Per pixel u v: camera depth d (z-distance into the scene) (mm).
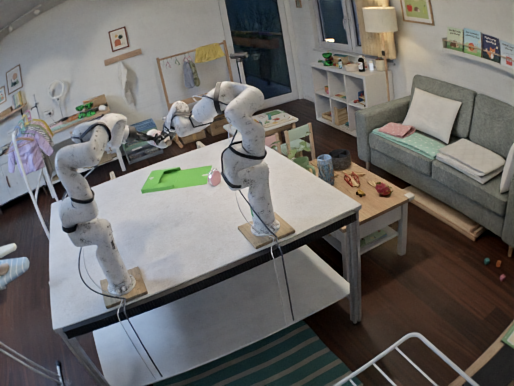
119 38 4660
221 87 1440
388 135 3279
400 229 2525
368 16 3408
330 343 2080
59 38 4266
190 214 1970
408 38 3632
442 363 1748
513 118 2441
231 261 1589
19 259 1628
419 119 3267
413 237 2759
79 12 4249
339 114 4747
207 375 1995
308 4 5031
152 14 4734
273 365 2003
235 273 1576
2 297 2751
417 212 3019
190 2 4885
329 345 2069
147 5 4650
